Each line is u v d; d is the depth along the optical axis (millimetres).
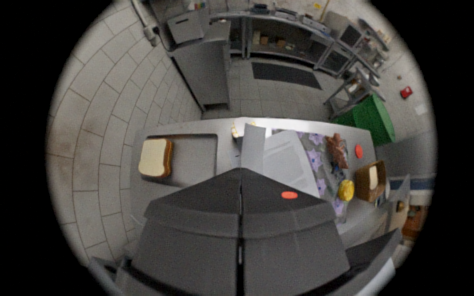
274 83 1433
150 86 378
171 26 267
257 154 188
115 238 124
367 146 278
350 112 749
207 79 762
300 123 286
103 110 149
